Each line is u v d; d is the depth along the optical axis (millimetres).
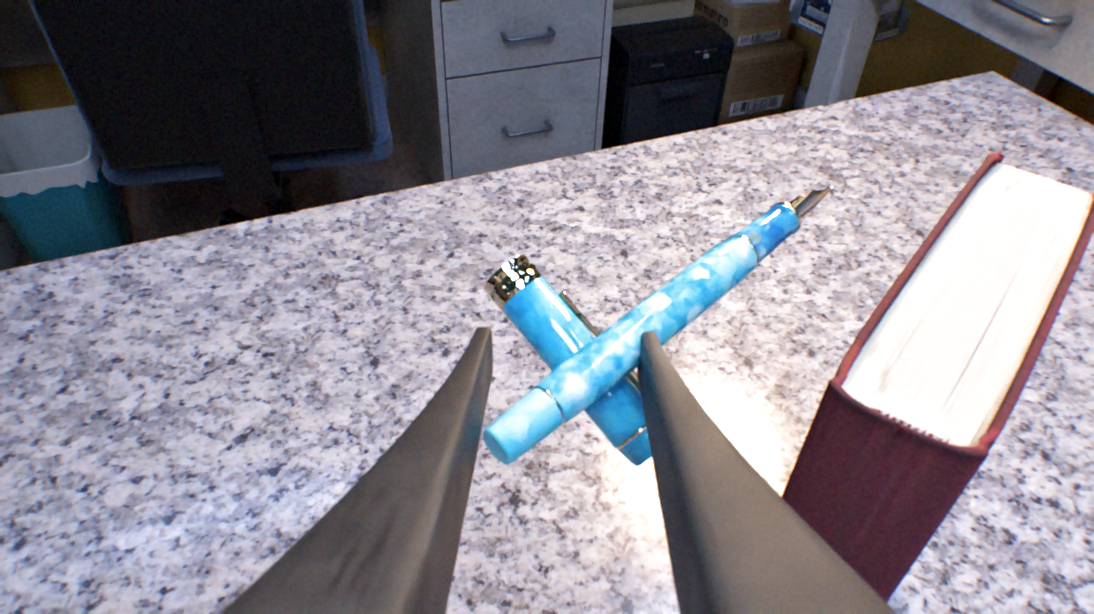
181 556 385
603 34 1769
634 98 1943
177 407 455
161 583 374
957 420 182
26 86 1973
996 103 788
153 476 419
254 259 559
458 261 566
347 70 1147
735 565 99
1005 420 178
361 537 104
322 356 490
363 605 92
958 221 243
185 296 527
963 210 247
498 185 642
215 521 400
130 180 1243
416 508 111
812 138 721
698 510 111
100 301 520
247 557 386
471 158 1849
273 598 93
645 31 1941
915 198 651
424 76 1798
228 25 1057
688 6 2123
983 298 215
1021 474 441
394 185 2027
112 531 394
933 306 212
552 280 554
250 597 93
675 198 638
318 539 104
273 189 1243
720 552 102
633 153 689
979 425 181
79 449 430
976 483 436
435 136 1839
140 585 373
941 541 407
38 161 1692
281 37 1087
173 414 451
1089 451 456
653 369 159
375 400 465
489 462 434
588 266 567
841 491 198
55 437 436
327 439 442
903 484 184
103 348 488
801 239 602
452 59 1667
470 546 395
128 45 1045
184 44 1062
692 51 1913
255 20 1061
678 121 2045
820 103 1398
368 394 468
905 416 182
